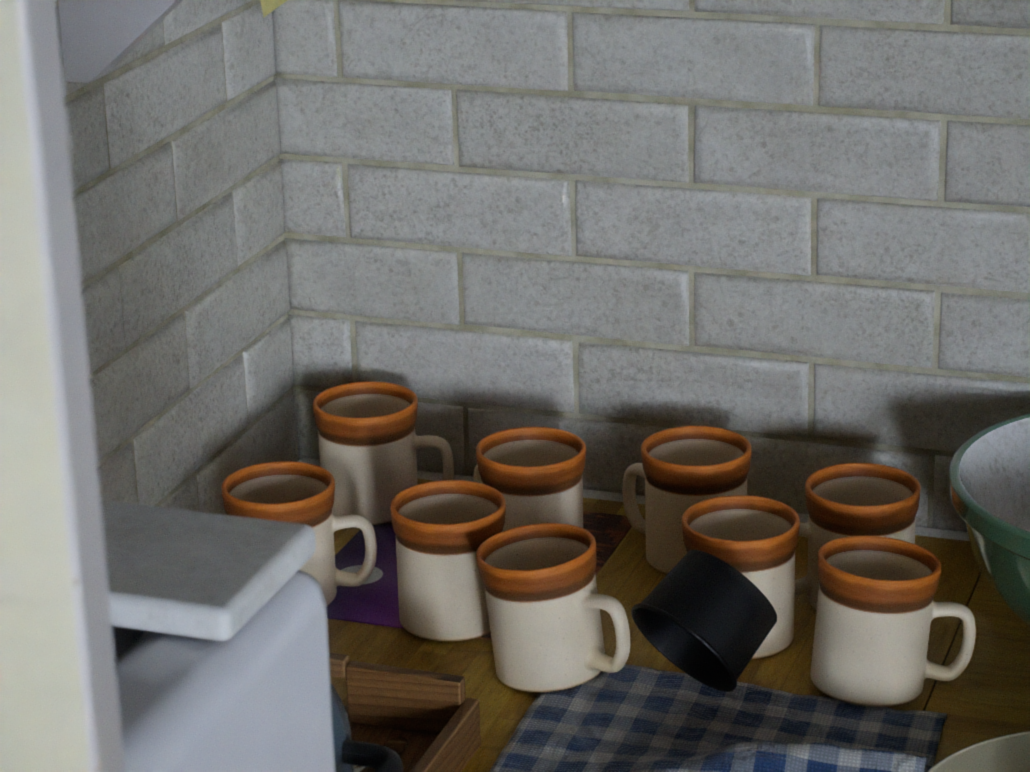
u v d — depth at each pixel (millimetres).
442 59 2080
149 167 1926
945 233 1992
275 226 2156
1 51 387
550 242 2104
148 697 783
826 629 1803
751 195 2036
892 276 2019
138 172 1910
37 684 425
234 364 2108
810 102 1993
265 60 2104
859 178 1999
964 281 2000
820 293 2042
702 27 1999
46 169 396
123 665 806
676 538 2005
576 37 2037
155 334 1970
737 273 2065
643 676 1860
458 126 2099
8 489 413
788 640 1897
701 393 2107
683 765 1704
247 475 1994
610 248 2089
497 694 1843
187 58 1969
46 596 419
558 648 1822
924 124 1969
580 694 1835
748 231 2045
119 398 1916
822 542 1928
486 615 1921
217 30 2018
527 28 2046
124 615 818
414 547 1899
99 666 431
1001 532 1769
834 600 1792
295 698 850
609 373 2129
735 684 1766
